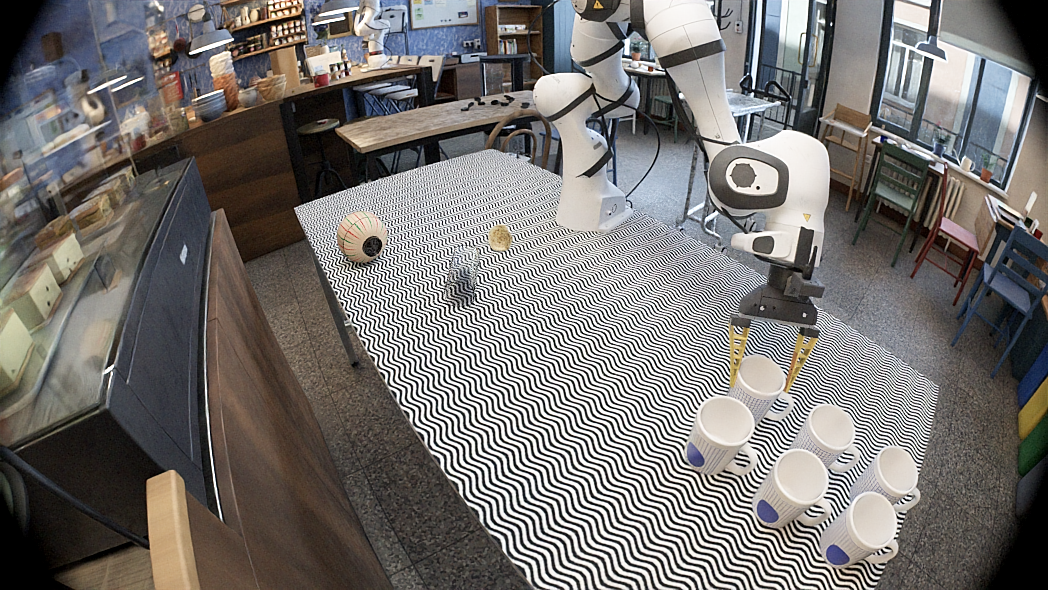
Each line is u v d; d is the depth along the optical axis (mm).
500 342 731
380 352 712
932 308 1816
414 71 2501
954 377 1347
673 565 399
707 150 601
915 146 2412
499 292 849
